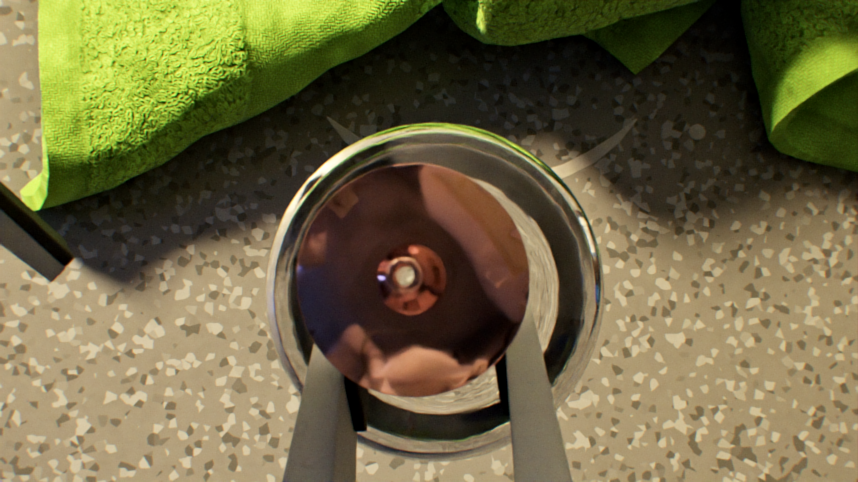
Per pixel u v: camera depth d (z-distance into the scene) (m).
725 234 0.466
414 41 0.470
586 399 0.453
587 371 0.455
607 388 0.454
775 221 0.468
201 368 0.447
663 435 0.453
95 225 0.453
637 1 0.442
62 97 0.440
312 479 0.252
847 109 0.471
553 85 0.471
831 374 0.460
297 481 0.252
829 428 0.457
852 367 0.461
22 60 0.461
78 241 0.452
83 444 0.441
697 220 0.466
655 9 0.449
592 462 0.450
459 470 0.447
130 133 0.440
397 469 0.446
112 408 0.443
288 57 0.444
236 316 0.451
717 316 0.461
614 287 0.460
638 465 0.451
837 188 0.471
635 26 0.467
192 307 0.450
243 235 0.455
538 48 0.473
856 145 0.470
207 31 0.443
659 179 0.468
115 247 0.452
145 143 0.441
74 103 0.440
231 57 0.442
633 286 0.461
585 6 0.438
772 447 0.455
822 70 0.455
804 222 0.468
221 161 0.459
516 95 0.469
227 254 0.454
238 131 0.461
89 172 0.439
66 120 0.438
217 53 0.441
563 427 0.451
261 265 0.454
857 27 0.461
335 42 0.447
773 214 0.468
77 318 0.448
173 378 0.446
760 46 0.463
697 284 0.462
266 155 0.460
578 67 0.472
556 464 0.247
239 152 0.460
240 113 0.449
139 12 0.446
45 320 0.447
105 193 0.455
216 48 0.441
